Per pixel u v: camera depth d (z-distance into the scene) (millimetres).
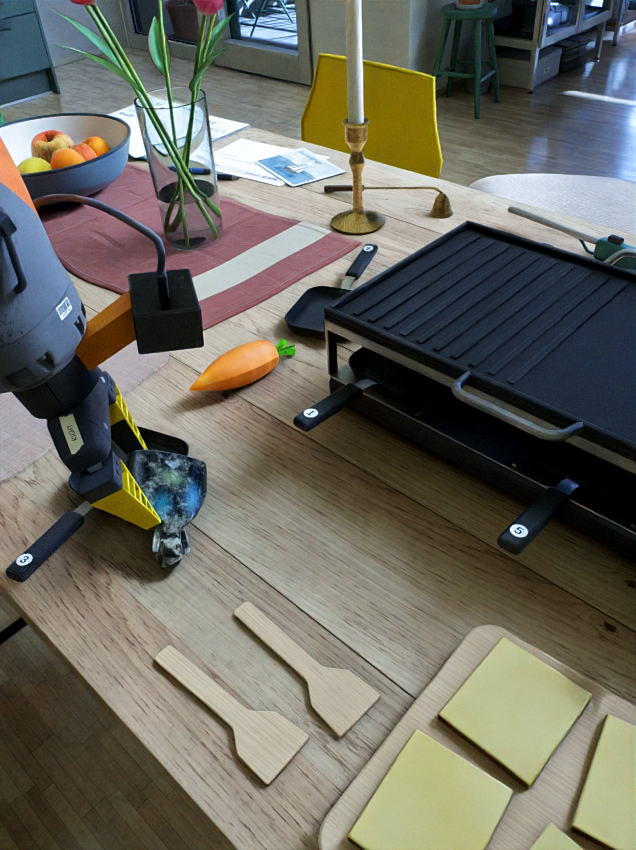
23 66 4120
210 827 468
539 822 422
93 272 1007
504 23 3973
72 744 1256
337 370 735
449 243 776
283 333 866
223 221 1112
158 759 481
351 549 608
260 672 526
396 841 412
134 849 1122
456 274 725
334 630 549
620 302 669
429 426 662
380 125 1582
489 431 652
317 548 611
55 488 684
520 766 440
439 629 545
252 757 474
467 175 3057
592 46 4484
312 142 1723
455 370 597
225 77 4409
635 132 3329
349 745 481
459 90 3955
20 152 1292
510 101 3765
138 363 828
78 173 1111
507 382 586
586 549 594
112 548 623
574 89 3858
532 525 527
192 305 497
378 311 680
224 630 554
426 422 666
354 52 923
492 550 599
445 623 549
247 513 646
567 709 465
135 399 783
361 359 736
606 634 534
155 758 483
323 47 3937
